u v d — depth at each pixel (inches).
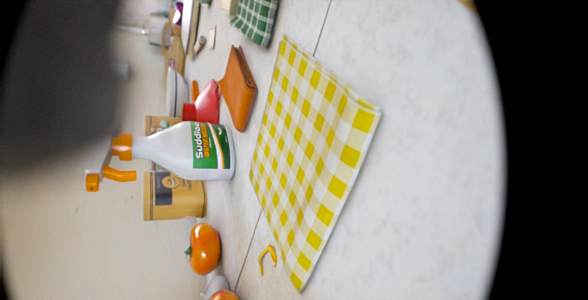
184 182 22.29
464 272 3.87
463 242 3.93
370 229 6.02
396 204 5.35
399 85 5.26
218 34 19.30
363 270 6.19
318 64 7.87
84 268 19.55
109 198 25.26
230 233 16.03
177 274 22.20
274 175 10.28
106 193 25.55
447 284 4.17
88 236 21.61
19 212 20.24
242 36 14.39
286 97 9.44
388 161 5.56
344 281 6.80
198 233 17.00
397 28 5.25
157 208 20.34
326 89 7.27
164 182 21.52
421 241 4.75
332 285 7.25
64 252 19.75
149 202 19.85
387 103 5.57
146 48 56.30
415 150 4.92
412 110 4.97
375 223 5.89
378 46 5.77
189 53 28.31
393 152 5.43
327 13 7.63
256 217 12.36
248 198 13.32
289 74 9.18
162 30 45.82
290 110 9.18
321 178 7.18
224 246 17.24
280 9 10.27
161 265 22.28
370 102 5.90
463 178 3.98
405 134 5.14
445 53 4.24
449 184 4.24
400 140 5.26
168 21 43.84
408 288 4.97
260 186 11.47
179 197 20.96
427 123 4.66
